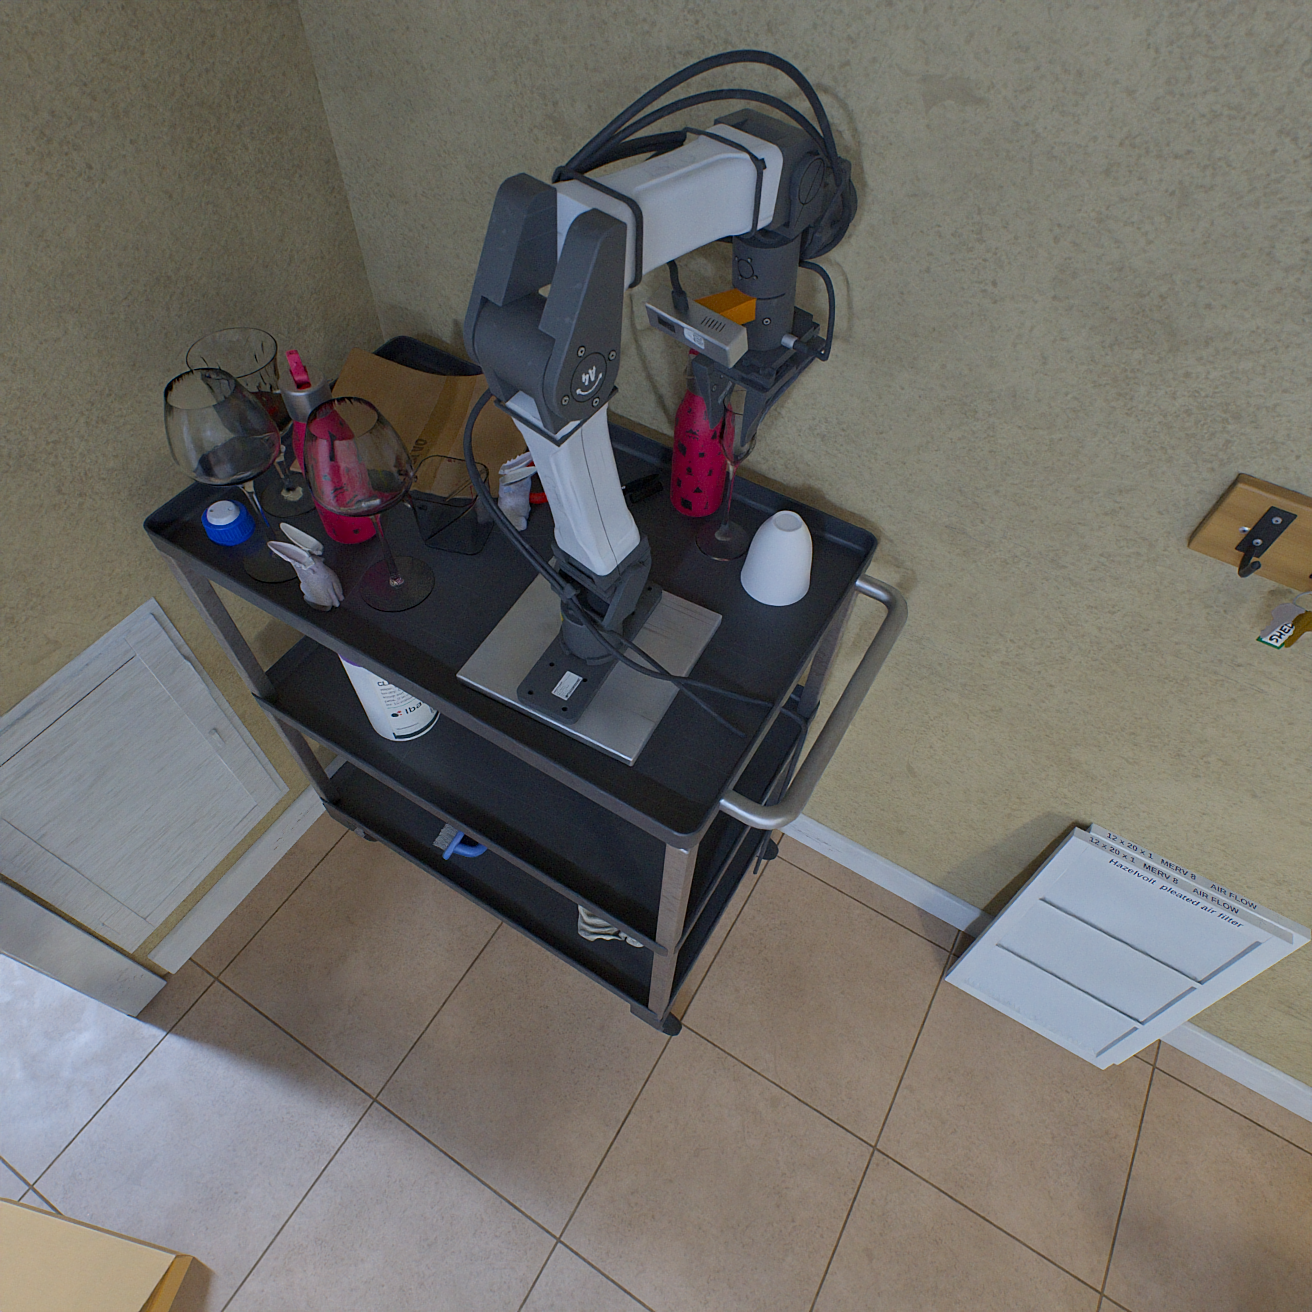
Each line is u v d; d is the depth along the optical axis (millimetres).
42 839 1135
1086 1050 1459
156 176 890
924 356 840
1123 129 630
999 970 1469
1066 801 1200
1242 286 660
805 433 986
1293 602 771
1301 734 918
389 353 1173
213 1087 1409
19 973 1505
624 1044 1467
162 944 1454
